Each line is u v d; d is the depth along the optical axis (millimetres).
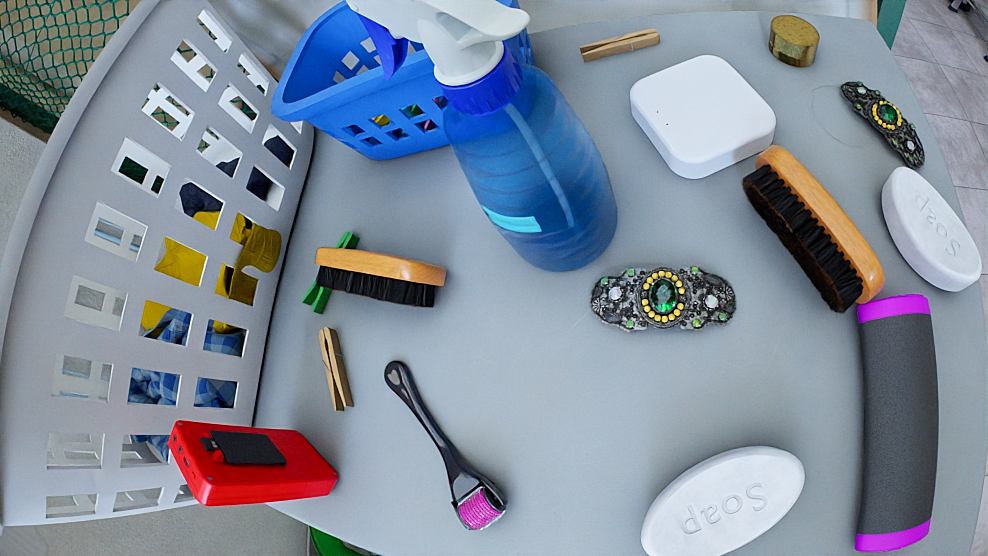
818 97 223
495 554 232
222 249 314
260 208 355
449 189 332
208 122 283
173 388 324
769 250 219
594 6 370
